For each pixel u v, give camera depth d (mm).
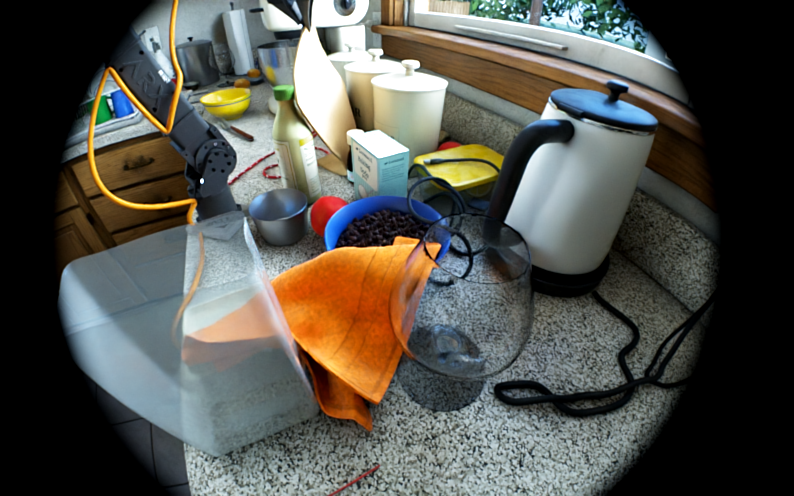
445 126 750
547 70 421
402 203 413
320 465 230
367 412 242
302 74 450
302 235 442
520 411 263
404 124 510
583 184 287
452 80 698
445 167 479
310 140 453
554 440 241
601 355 302
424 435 250
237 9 1243
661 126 322
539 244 346
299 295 320
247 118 861
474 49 543
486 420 258
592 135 262
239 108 824
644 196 370
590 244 322
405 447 242
